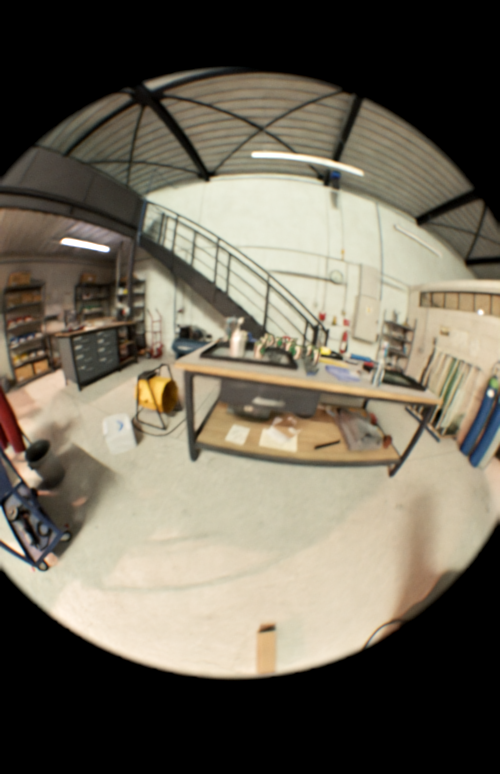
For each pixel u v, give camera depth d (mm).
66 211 886
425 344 2136
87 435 1257
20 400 1288
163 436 1503
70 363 1862
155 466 1152
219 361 1016
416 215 1387
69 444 1064
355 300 3026
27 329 1768
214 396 2373
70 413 1476
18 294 1297
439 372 1705
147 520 716
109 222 1775
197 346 3639
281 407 943
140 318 4239
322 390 862
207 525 768
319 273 3037
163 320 4122
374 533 546
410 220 1621
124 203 1786
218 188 2660
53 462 667
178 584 377
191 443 1187
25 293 1357
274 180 2343
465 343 1000
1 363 1178
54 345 2617
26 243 853
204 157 1766
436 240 1466
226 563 539
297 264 3080
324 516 793
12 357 1394
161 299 3945
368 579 253
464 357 1043
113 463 1064
